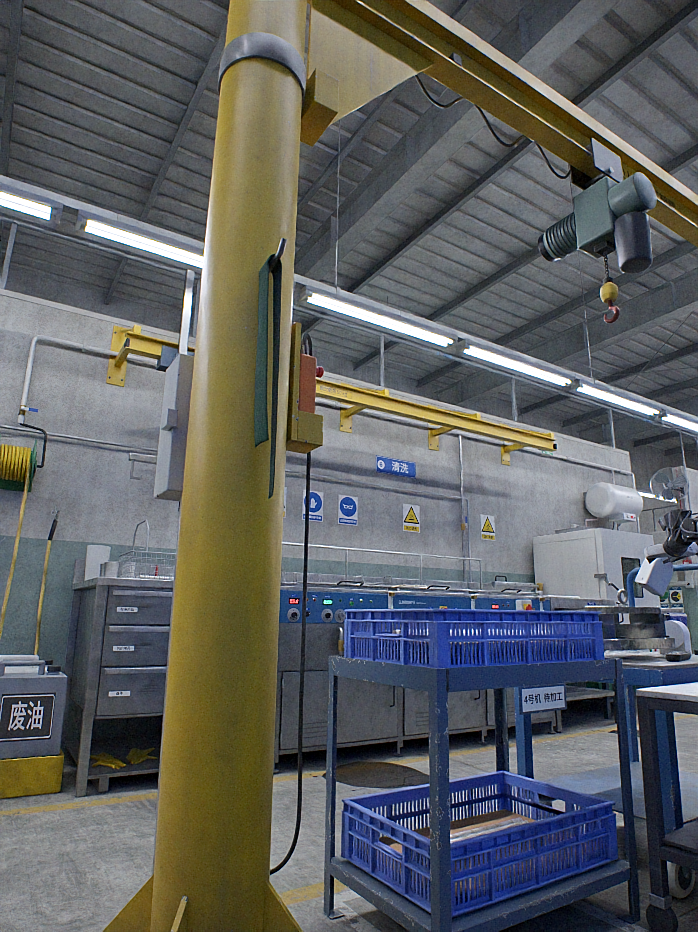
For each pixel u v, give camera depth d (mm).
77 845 1847
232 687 1091
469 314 8392
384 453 4690
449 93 4612
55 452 3391
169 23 4228
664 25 4140
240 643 1115
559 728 3877
